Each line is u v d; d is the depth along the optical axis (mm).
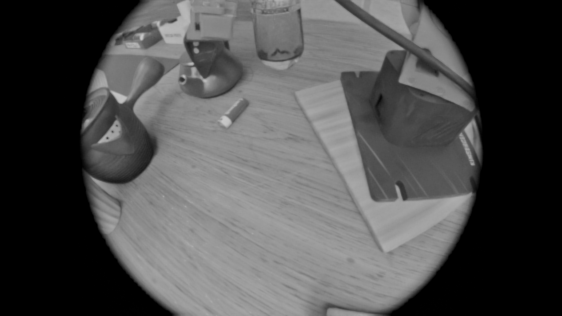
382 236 126
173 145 211
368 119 183
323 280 121
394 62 146
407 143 154
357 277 119
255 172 179
